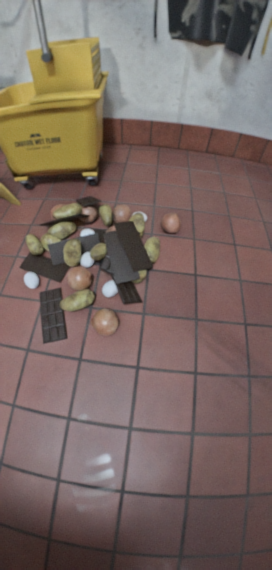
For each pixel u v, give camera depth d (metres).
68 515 0.387
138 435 0.487
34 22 0.601
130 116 0.984
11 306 0.650
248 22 0.480
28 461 0.446
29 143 0.679
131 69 0.780
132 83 0.837
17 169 0.785
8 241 0.778
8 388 0.532
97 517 0.388
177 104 0.900
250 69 0.694
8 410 0.505
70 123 0.628
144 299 0.668
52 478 0.431
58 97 0.532
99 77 0.647
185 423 0.500
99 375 0.558
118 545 0.354
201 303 0.661
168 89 0.843
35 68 0.487
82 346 0.597
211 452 0.463
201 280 0.700
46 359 0.575
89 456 0.460
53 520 0.379
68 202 0.878
